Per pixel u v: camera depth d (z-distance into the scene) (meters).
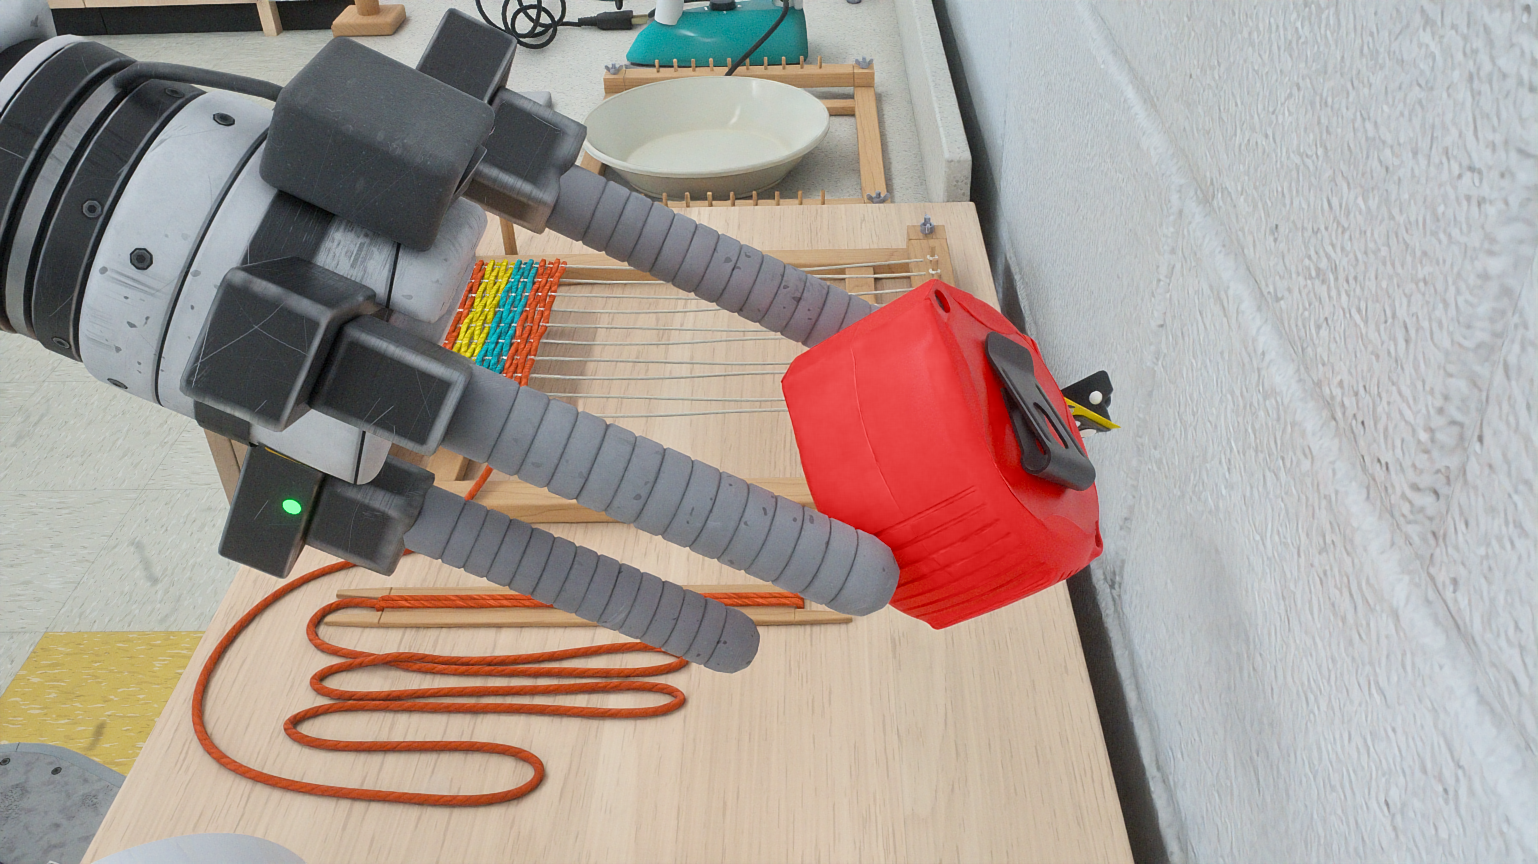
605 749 0.474
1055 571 0.271
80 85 0.253
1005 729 0.475
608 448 0.243
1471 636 0.244
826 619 0.522
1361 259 0.292
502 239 0.818
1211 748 0.410
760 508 0.250
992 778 0.457
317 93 0.244
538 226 0.313
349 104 0.246
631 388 0.672
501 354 0.688
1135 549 0.506
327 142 0.245
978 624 0.521
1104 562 0.561
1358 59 0.292
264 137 0.263
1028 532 0.262
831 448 0.272
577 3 1.418
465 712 0.491
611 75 1.153
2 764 1.182
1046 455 0.281
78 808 1.138
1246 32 0.368
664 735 0.479
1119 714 0.536
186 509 1.912
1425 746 0.264
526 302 0.688
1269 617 0.355
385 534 0.316
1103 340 0.558
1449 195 0.251
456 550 0.317
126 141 0.251
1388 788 0.282
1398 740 0.276
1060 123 0.650
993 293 0.740
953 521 0.261
